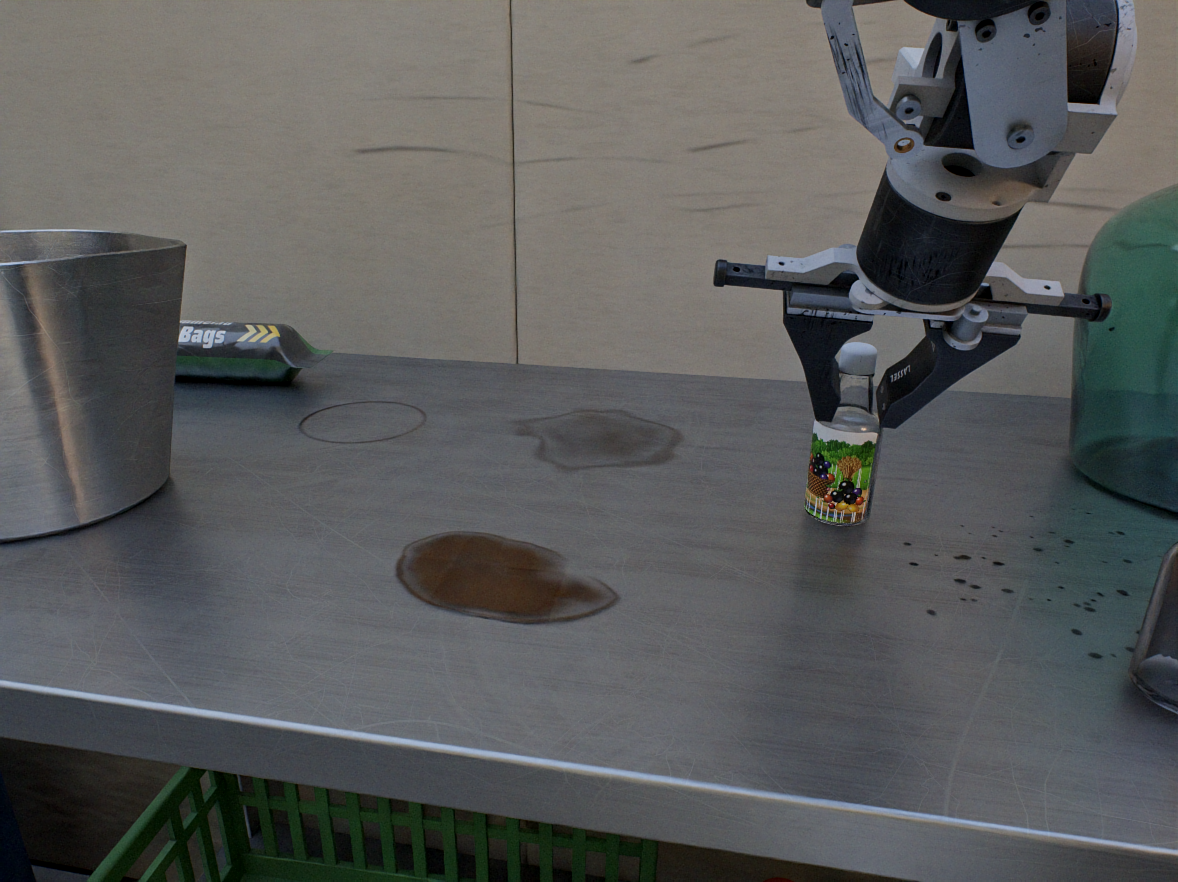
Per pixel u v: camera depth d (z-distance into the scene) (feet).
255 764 1.017
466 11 2.243
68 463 1.401
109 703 1.028
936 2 0.752
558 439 1.916
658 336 2.473
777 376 2.450
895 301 1.133
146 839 2.479
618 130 2.282
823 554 1.404
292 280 2.628
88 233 1.653
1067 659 1.128
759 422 2.046
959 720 1.008
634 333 2.483
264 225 2.578
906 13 2.055
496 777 0.951
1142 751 0.960
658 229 2.359
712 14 2.135
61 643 1.136
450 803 0.980
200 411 2.075
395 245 2.522
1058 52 0.790
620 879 3.316
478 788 0.963
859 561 1.382
